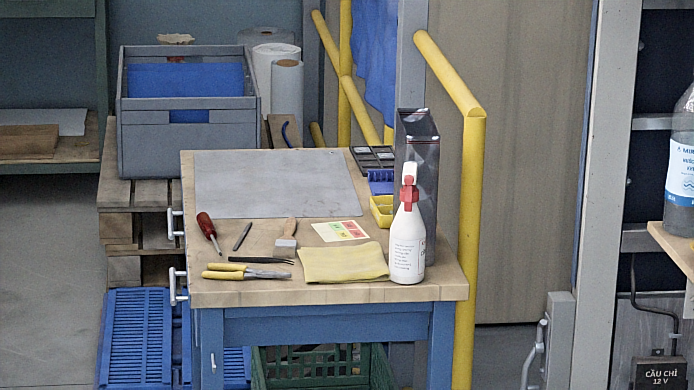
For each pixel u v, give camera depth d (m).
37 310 4.318
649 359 2.843
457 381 2.942
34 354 4.051
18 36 5.475
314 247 2.813
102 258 4.696
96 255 4.718
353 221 2.944
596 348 2.838
